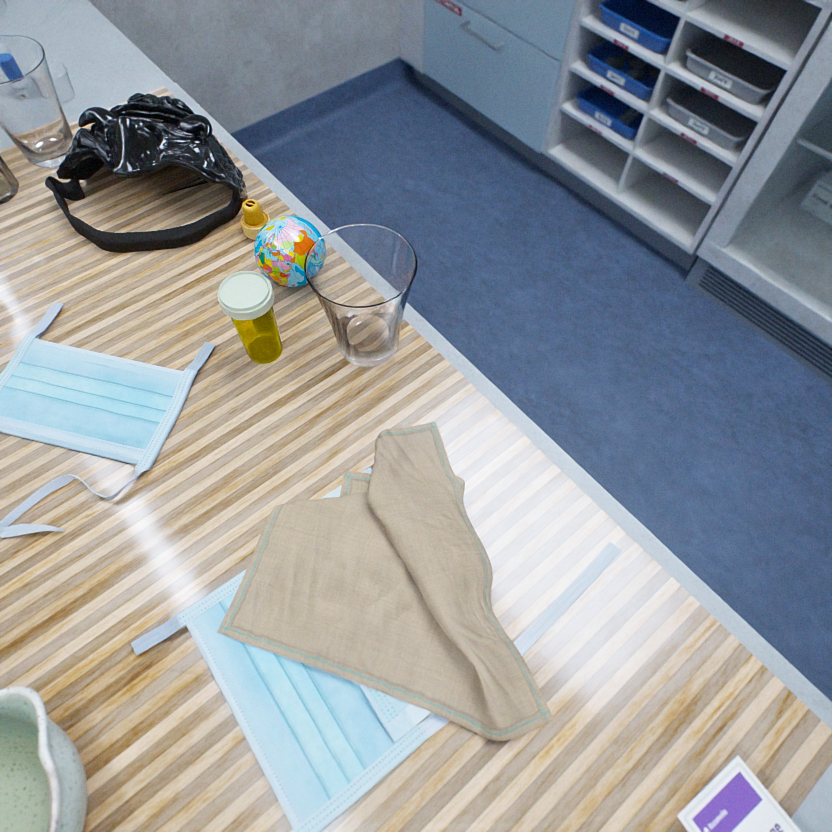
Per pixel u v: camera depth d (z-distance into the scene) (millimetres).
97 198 676
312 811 378
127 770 395
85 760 398
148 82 793
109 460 510
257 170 705
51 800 321
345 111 2238
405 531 441
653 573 462
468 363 565
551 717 410
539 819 382
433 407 537
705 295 1779
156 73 804
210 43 1776
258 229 628
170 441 519
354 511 459
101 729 407
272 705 410
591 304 1769
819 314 1520
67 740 356
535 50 1744
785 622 1311
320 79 2097
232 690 412
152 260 628
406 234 1917
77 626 441
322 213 1965
